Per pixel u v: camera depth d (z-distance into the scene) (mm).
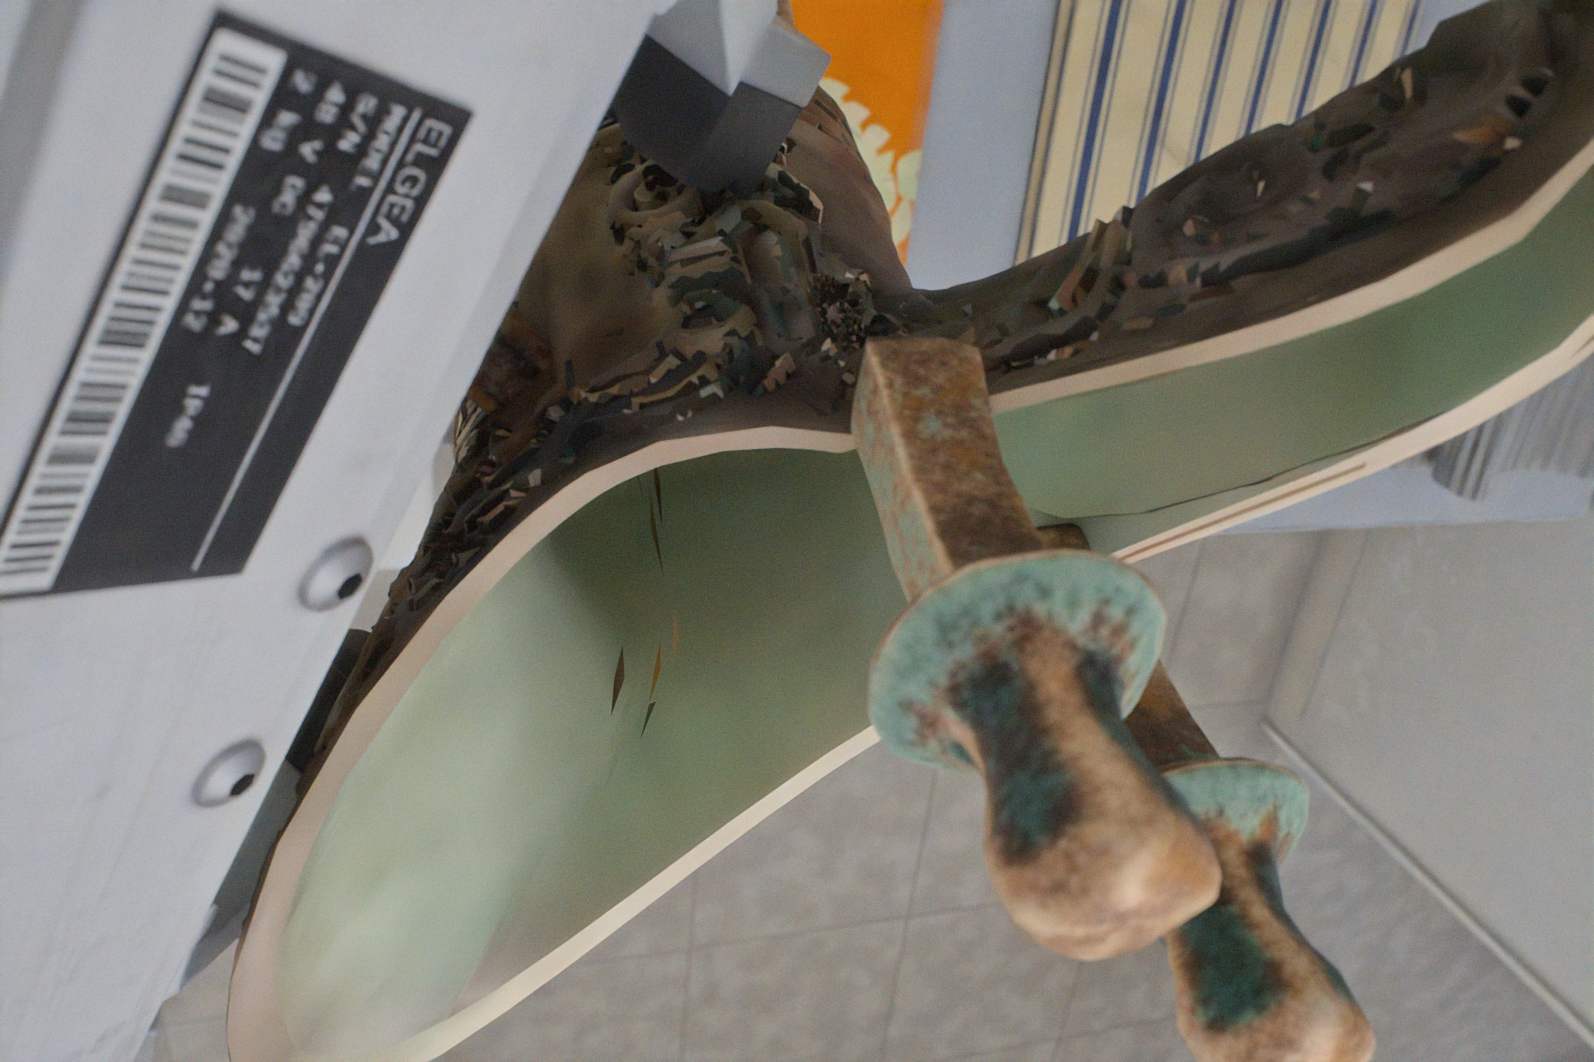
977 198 528
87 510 67
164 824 95
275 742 101
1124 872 71
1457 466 648
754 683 154
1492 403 98
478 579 116
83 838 87
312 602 89
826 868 1884
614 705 154
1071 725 77
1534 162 86
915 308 116
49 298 57
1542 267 99
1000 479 94
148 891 99
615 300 124
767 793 146
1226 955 92
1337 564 1829
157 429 67
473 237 78
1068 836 72
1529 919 1592
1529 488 721
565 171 83
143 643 79
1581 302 96
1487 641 1614
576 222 136
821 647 152
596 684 154
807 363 113
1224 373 114
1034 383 100
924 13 478
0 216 54
